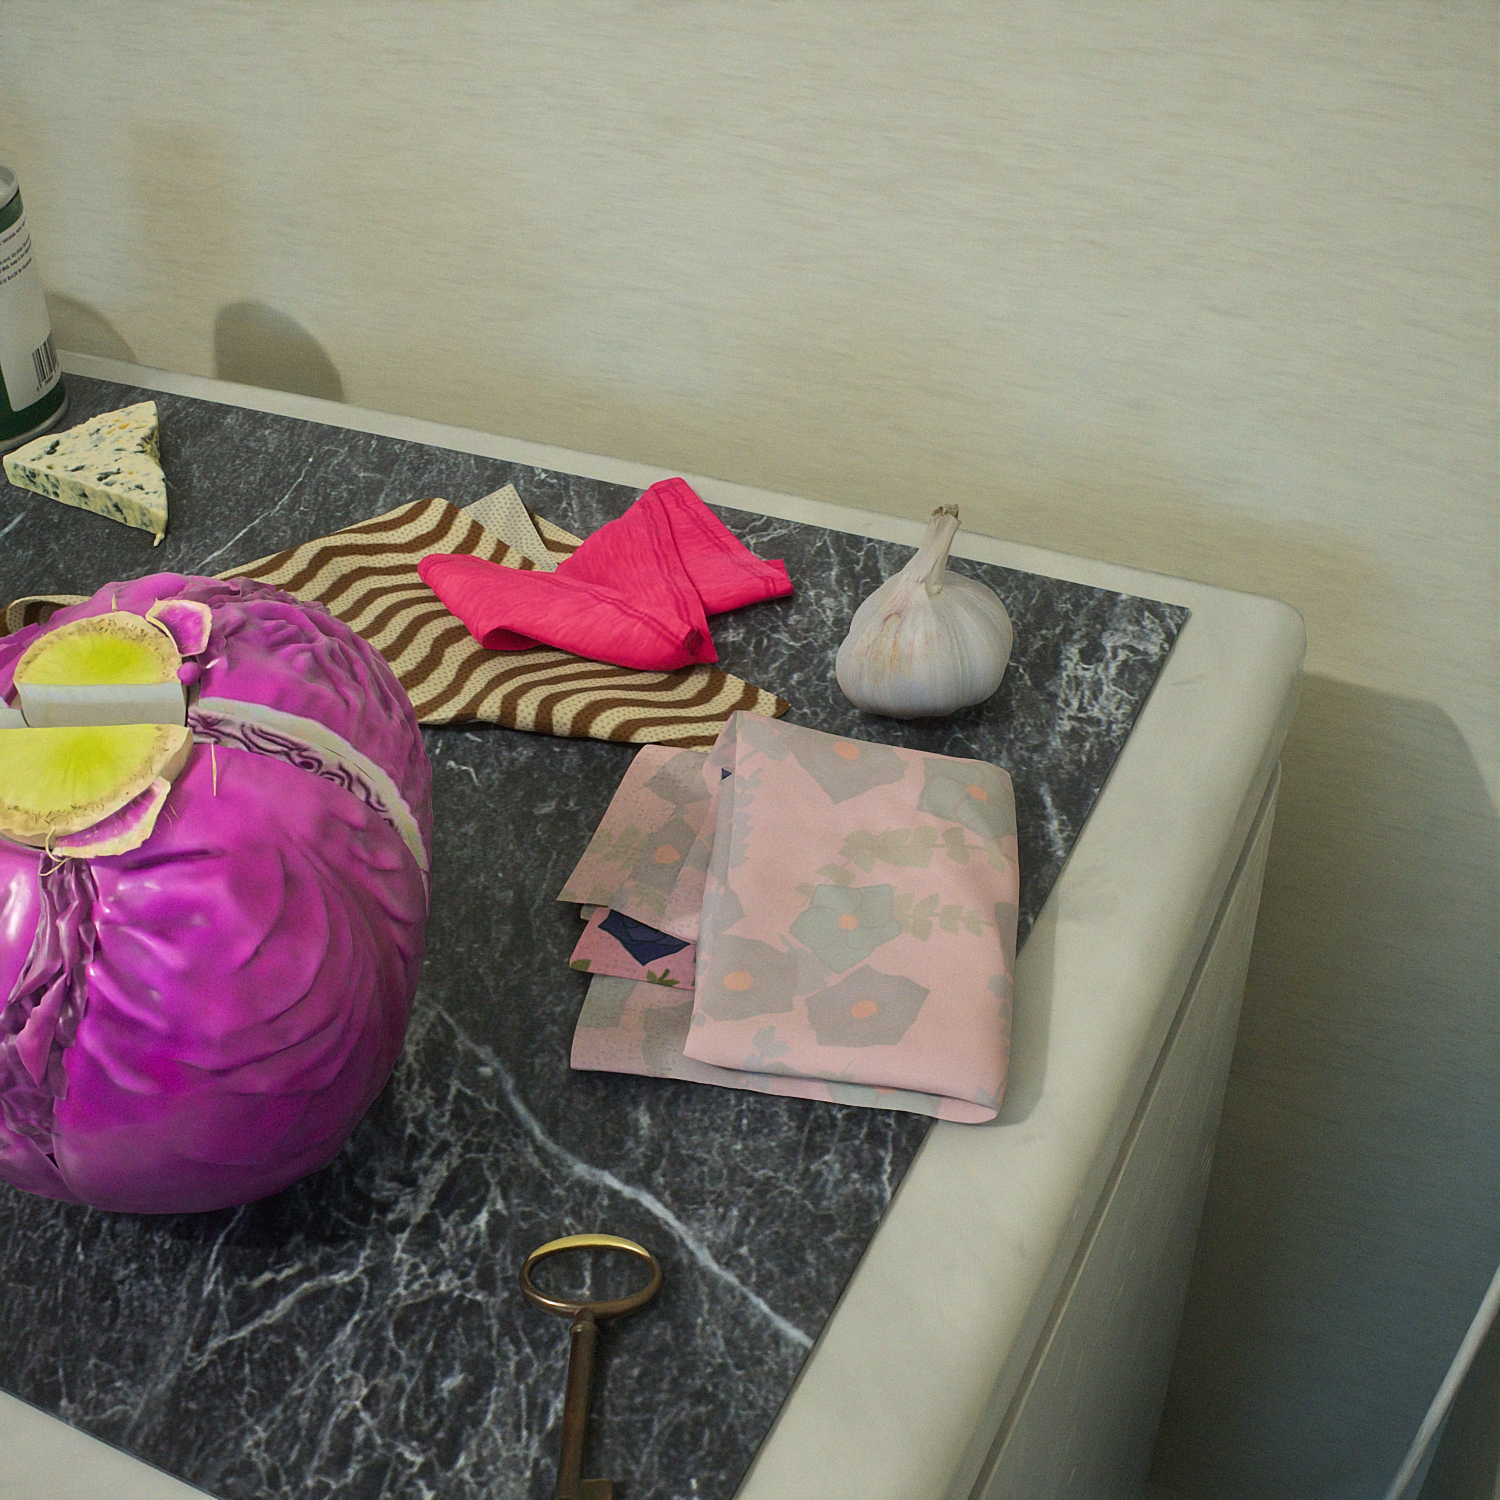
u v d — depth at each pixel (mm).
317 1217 509
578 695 665
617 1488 443
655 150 841
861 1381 467
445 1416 460
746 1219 505
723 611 715
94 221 1006
